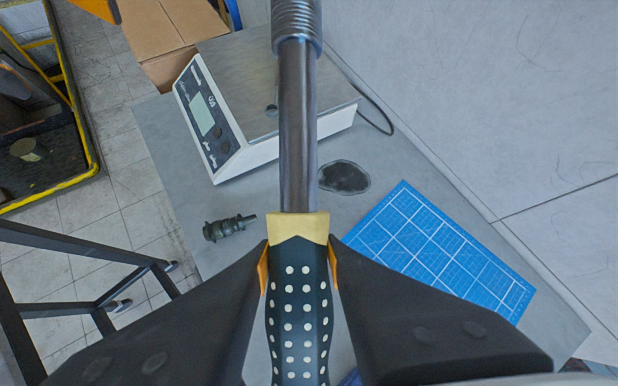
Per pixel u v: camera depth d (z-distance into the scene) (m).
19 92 0.077
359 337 0.059
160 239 1.243
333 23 0.553
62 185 1.314
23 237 0.534
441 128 0.436
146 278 1.160
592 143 0.270
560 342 0.363
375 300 0.065
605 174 0.273
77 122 1.491
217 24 0.593
